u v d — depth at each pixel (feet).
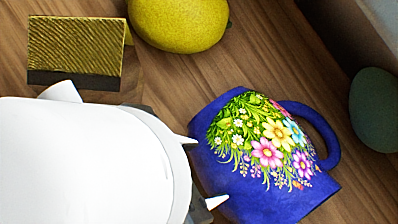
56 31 2.201
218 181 2.498
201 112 2.558
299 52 2.828
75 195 1.036
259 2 2.854
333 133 2.753
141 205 1.208
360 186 2.763
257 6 2.852
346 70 3.206
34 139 1.042
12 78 2.826
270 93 2.810
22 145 1.040
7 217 1.039
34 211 1.031
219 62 2.826
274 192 2.447
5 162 1.042
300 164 2.476
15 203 1.037
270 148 2.458
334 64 2.822
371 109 2.616
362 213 2.751
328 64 2.821
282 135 2.485
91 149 1.086
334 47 3.167
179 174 1.375
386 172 2.769
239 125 2.484
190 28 2.630
